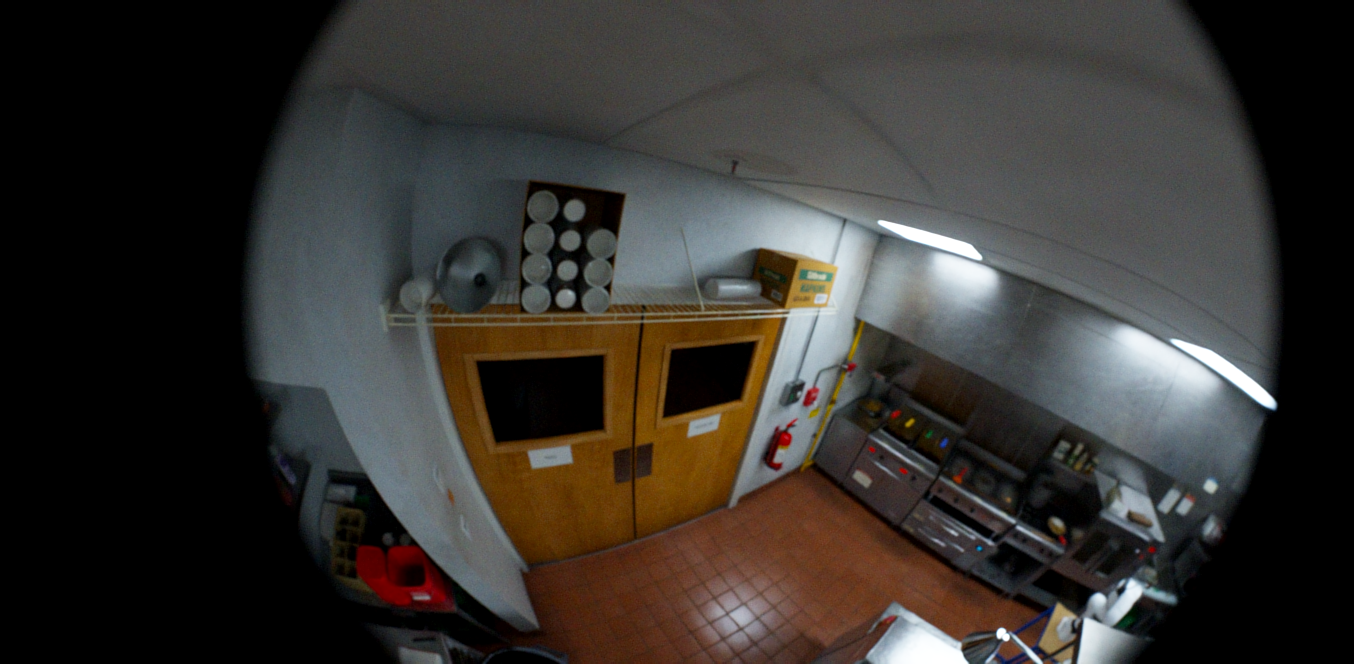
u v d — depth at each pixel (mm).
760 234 1548
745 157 776
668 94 373
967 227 770
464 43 150
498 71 250
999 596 1338
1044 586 1122
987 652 309
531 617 731
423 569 361
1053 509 1544
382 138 253
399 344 468
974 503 1843
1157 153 77
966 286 1819
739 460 2279
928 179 482
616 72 298
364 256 280
